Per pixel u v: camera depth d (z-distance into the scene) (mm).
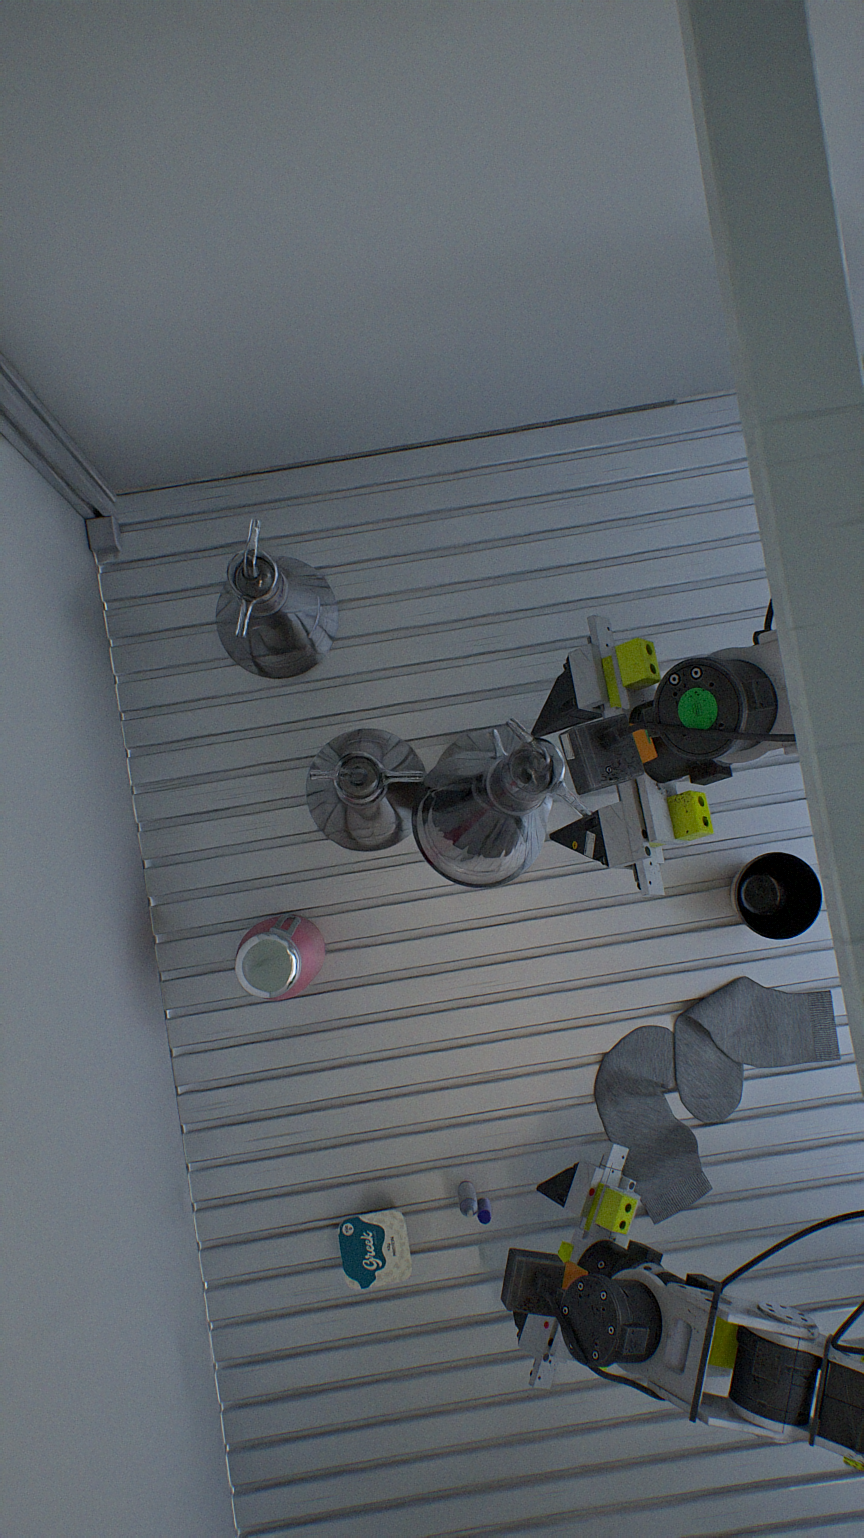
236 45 752
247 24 736
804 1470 1428
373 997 1451
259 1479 1426
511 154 911
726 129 474
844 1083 1448
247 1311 1434
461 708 1467
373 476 1480
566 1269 1206
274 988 1232
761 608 1485
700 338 1312
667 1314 1124
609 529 1477
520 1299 1189
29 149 818
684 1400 1097
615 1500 1426
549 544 1476
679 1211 1438
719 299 1224
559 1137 1444
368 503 1478
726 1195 1453
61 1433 919
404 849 1459
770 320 471
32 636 1157
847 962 462
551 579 1474
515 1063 1448
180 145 837
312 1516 1436
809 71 475
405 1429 1429
